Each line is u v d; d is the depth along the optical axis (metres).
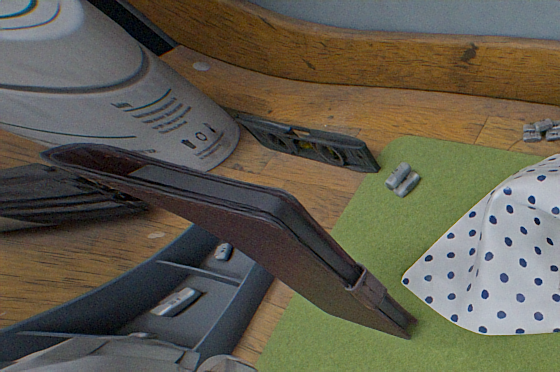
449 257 0.331
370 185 0.384
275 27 0.436
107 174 0.173
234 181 0.169
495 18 0.357
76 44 0.374
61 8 0.385
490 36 0.366
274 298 0.341
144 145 0.404
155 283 0.346
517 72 0.383
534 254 0.298
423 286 0.320
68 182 0.378
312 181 0.404
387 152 0.403
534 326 0.283
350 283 0.223
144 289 0.342
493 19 0.358
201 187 0.171
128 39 0.402
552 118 0.400
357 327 0.314
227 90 0.504
